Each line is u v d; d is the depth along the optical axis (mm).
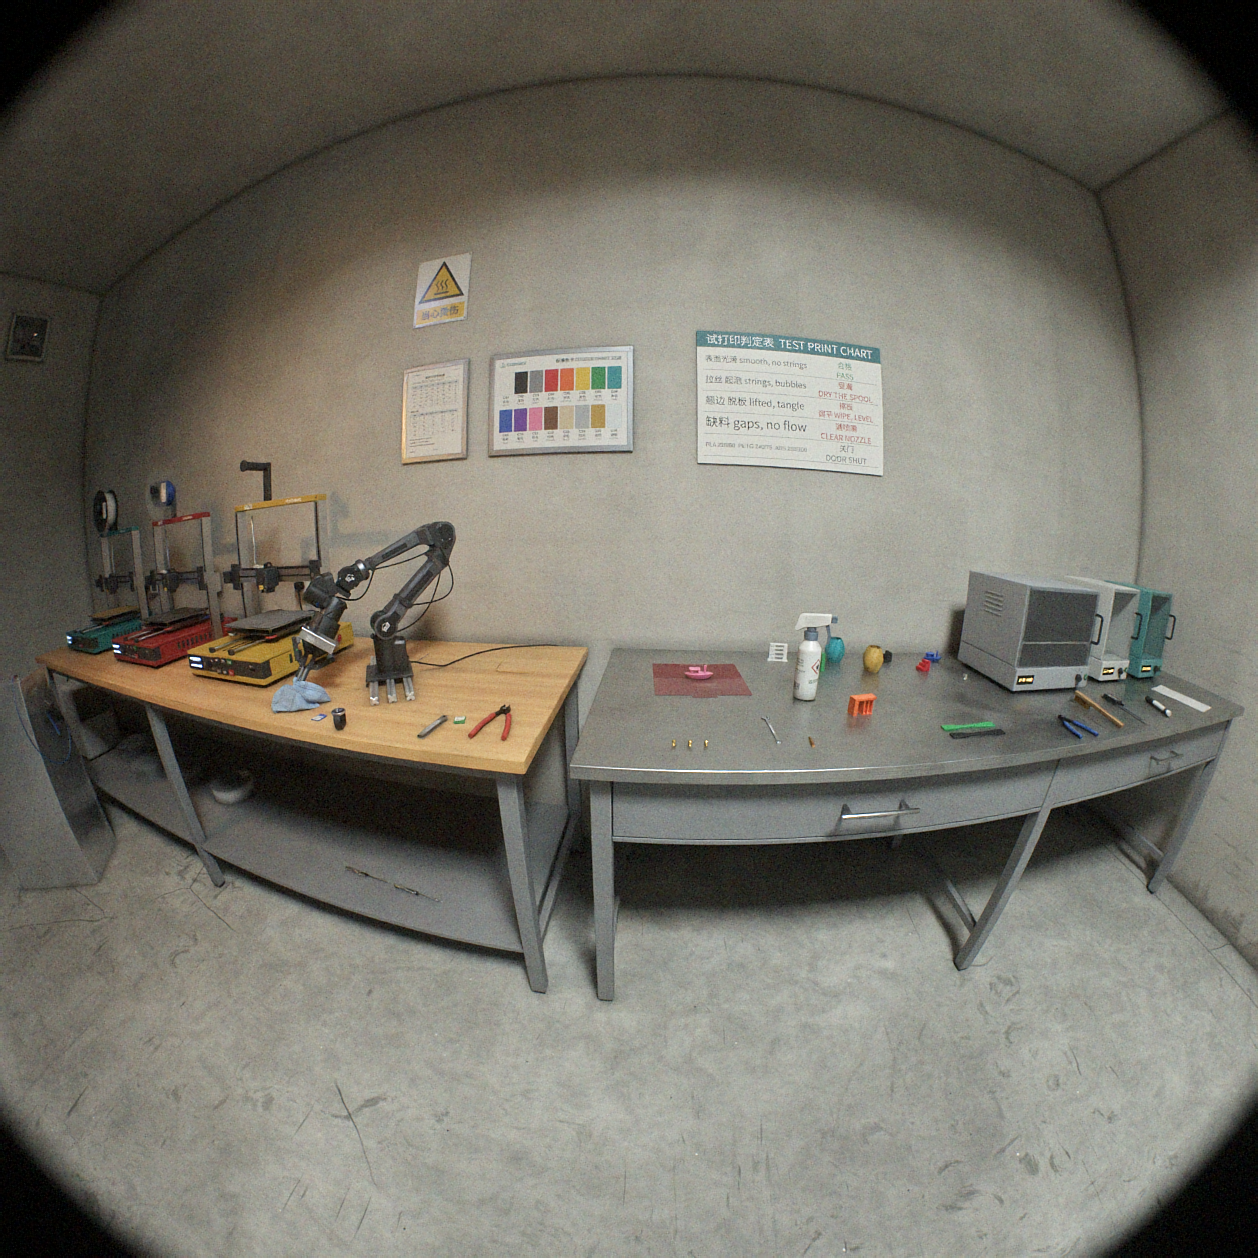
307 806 1399
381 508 1464
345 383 1376
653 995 986
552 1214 394
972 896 1146
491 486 1416
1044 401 1146
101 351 1408
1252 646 595
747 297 1212
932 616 1369
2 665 1055
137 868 1007
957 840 1449
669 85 1010
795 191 1094
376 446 1418
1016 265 1030
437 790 1615
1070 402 1125
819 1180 423
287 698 912
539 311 1279
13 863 565
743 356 1251
